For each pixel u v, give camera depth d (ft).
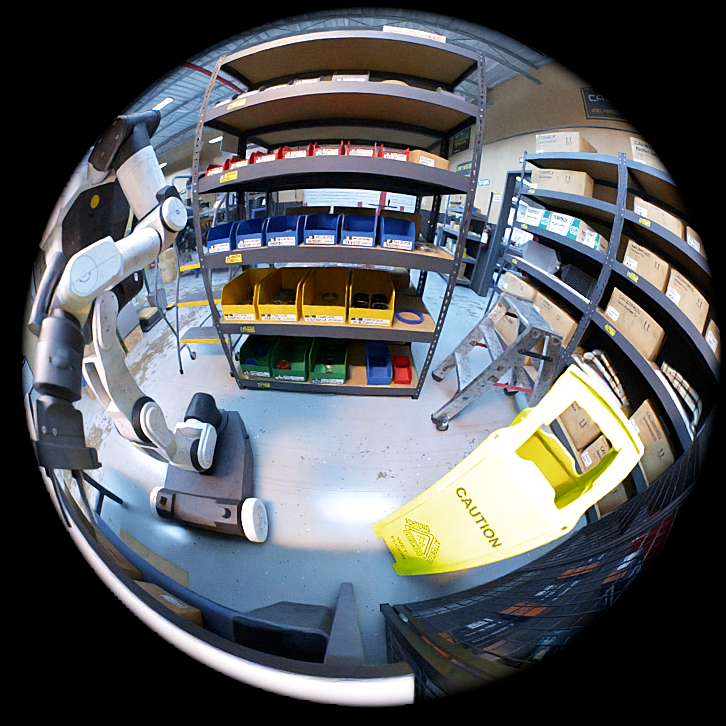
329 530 2.428
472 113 1.277
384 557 2.158
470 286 11.188
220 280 9.556
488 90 3.803
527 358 5.262
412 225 2.750
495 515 0.940
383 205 8.802
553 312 4.232
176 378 4.148
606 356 2.941
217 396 4.009
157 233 0.682
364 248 2.633
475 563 0.992
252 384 4.189
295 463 3.219
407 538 1.733
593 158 1.288
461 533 1.149
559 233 3.660
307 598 1.506
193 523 1.574
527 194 4.491
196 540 1.698
